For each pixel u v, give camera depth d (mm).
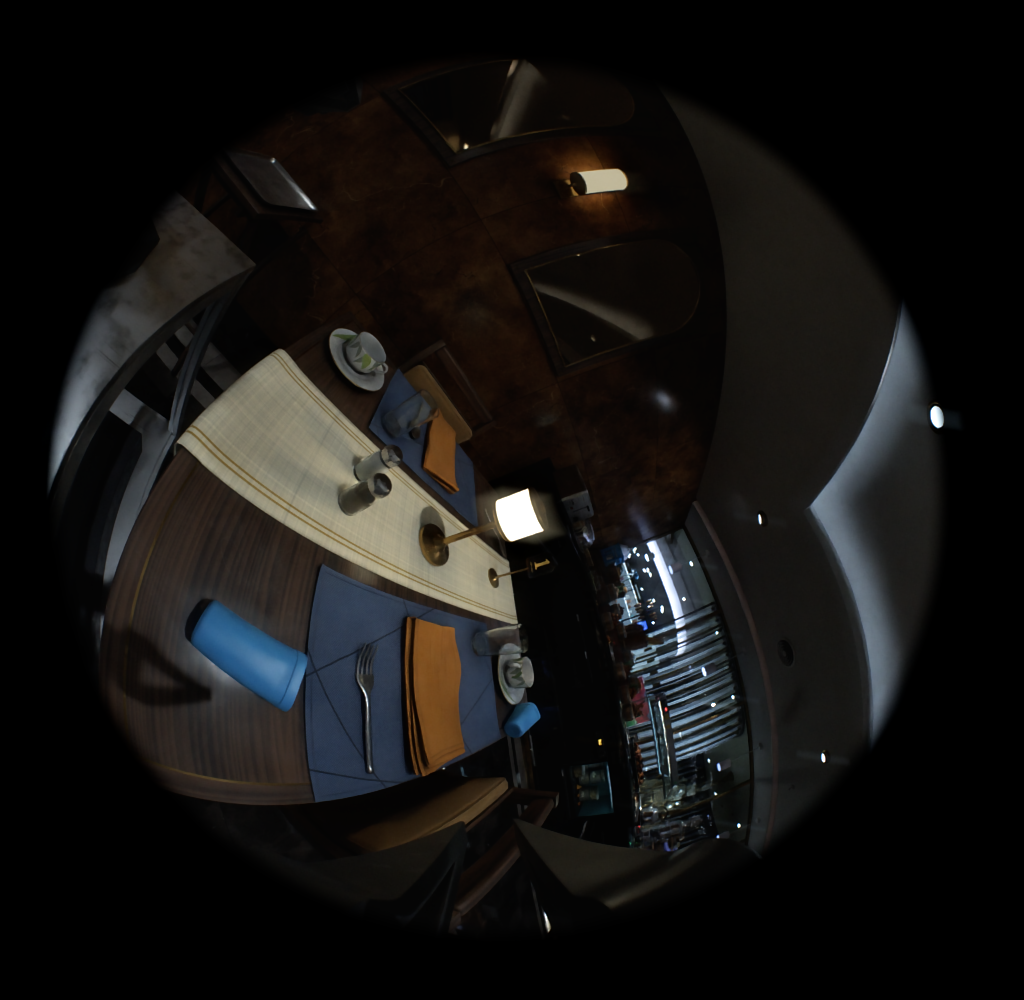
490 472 1728
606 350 1080
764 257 327
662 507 2399
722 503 1788
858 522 392
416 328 940
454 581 546
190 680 60
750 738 934
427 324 934
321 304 732
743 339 819
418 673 311
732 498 1595
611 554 3008
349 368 418
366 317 846
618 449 1675
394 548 410
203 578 118
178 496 109
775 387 747
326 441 335
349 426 395
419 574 445
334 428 358
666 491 2170
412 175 370
